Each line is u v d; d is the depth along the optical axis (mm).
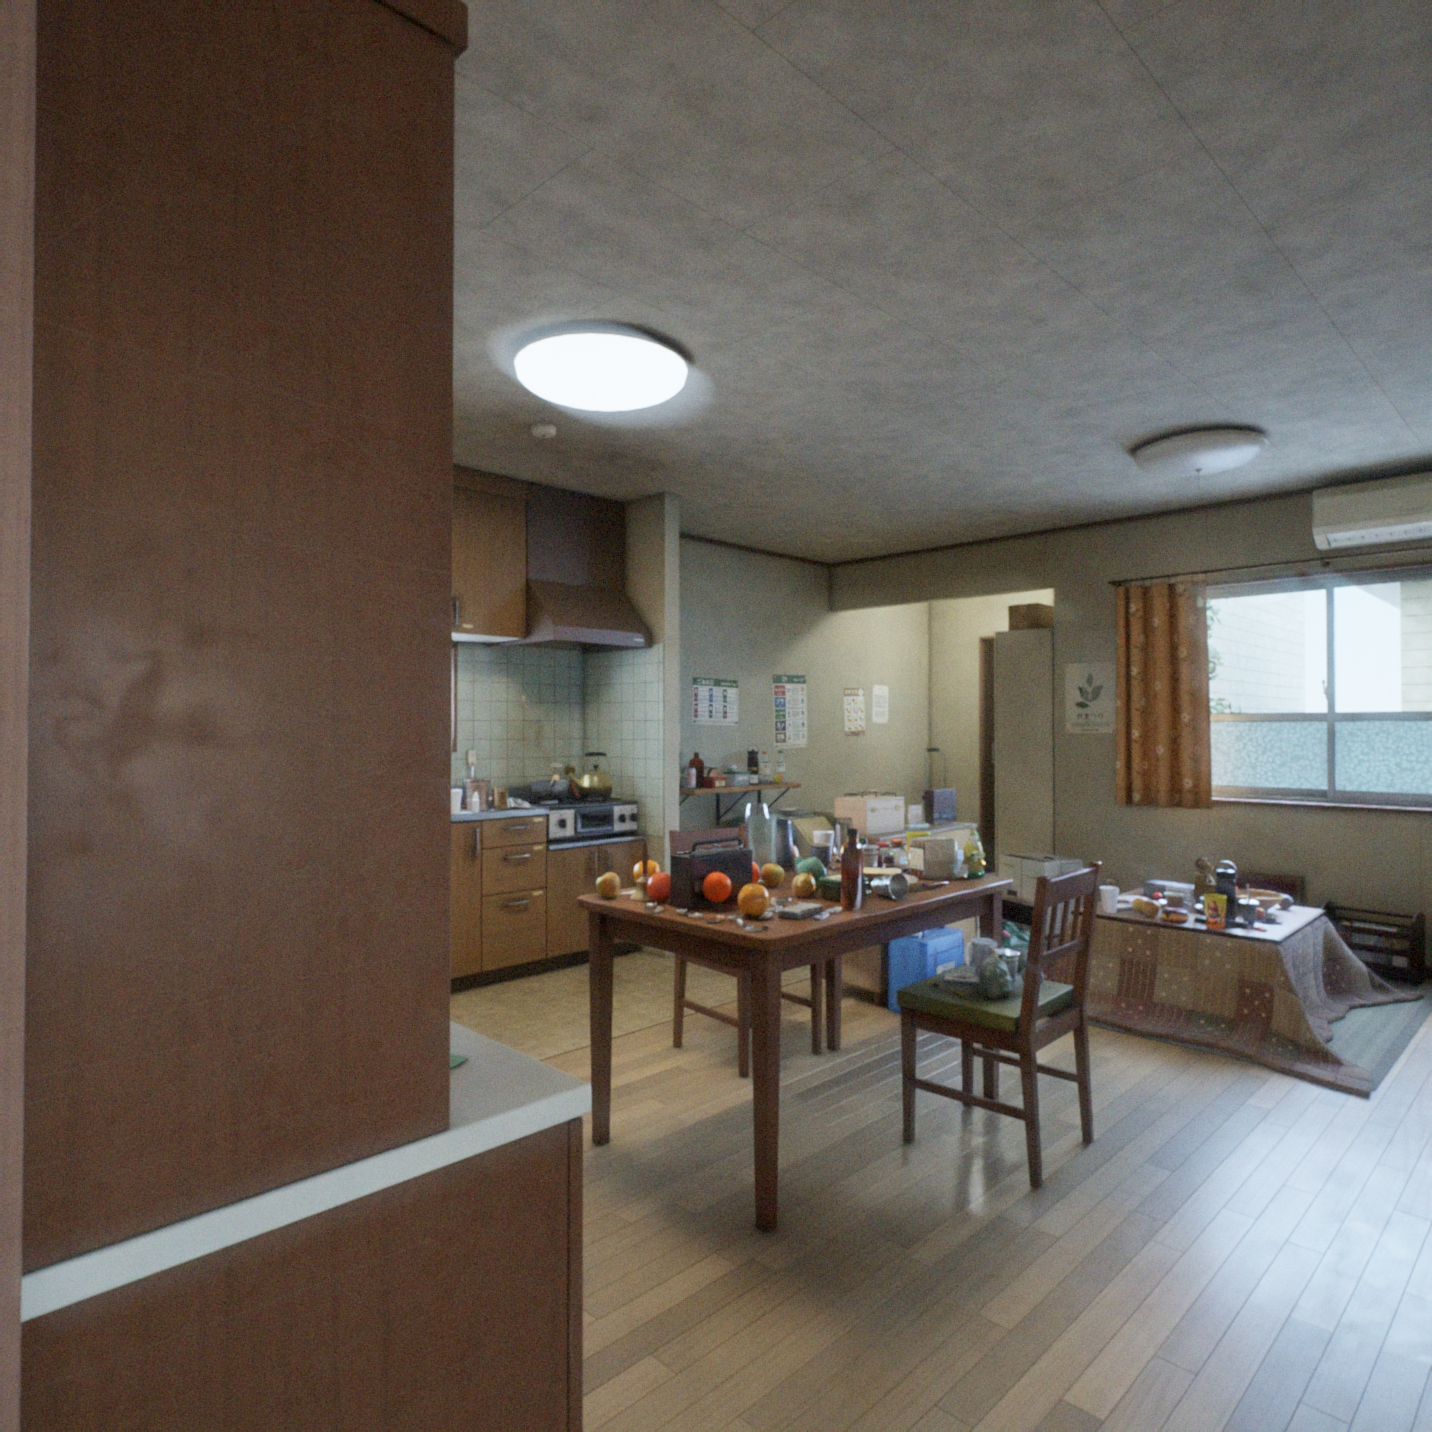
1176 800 5058
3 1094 475
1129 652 5256
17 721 480
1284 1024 3336
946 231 2248
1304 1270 2000
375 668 721
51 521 574
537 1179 823
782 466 4273
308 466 686
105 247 596
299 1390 675
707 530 5663
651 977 4342
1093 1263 2026
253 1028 655
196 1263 627
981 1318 1838
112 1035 594
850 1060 3260
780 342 2896
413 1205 739
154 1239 606
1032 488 4665
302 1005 679
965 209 2152
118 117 602
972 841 2961
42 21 573
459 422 3657
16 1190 478
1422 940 4247
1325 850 4606
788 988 4159
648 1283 1953
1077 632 5510
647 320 2740
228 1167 642
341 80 707
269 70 670
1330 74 1707
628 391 3018
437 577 760
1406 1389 1641
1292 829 4708
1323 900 4610
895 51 1649
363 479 716
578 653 5184
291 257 679
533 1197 819
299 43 685
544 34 1609
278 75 674
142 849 607
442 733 761
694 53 1654
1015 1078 3093
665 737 4727
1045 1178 2408
